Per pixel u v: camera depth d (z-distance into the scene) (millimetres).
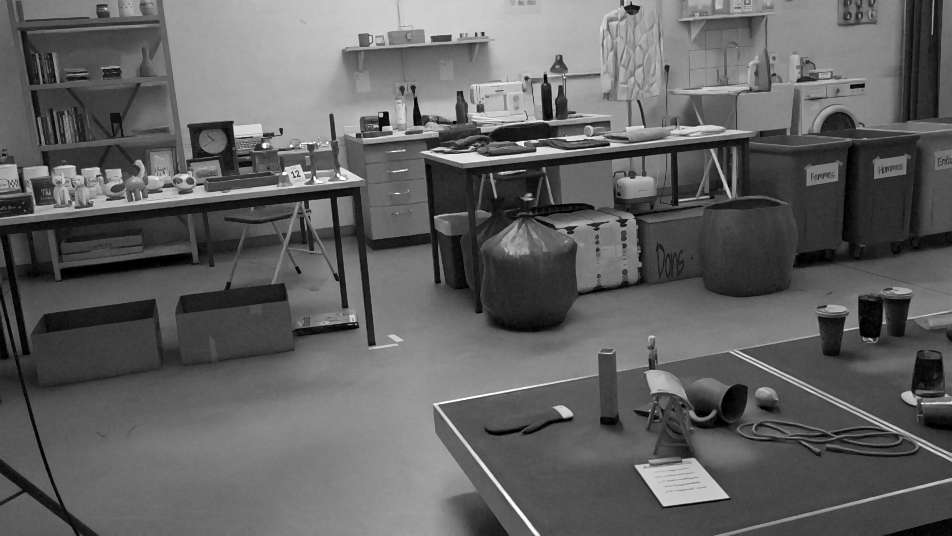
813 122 7152
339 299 4916
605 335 3940
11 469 2072
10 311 5204
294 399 3441
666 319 4108
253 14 6336
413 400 3339
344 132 6629
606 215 4678
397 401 3341
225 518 2542
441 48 6773
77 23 5681
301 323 4373
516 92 6438
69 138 5835
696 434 2326
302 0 6416
